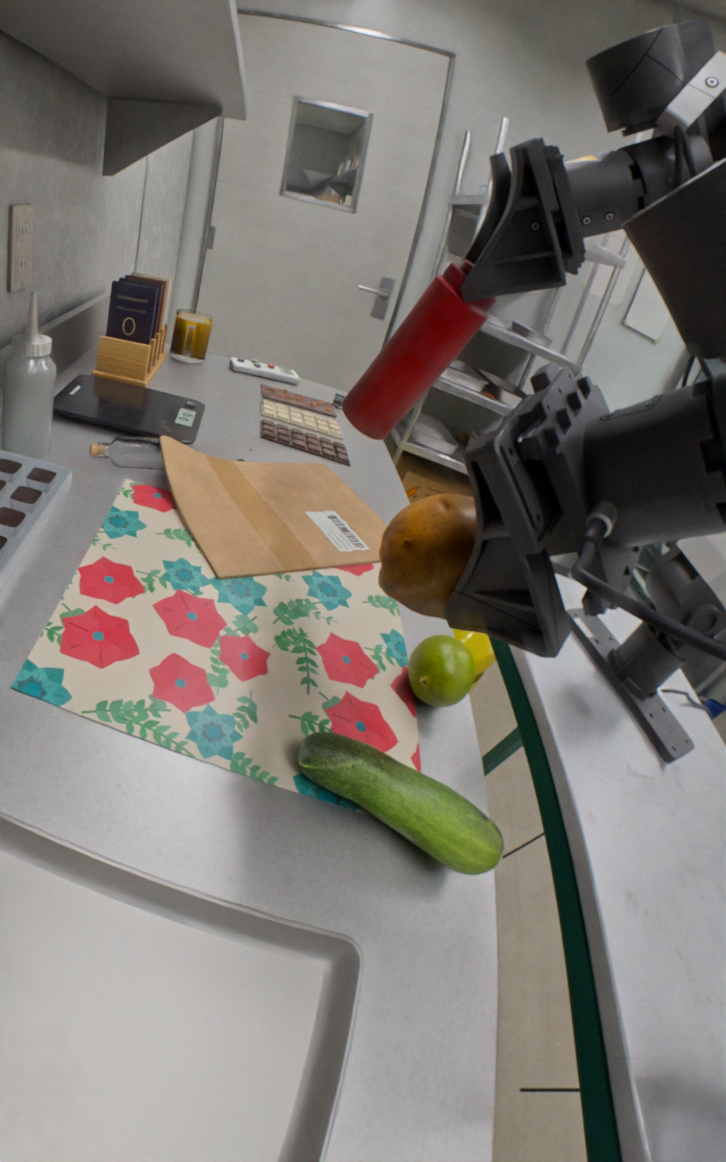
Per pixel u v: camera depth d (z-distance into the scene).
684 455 0.073
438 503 0.214
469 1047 0.132
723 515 0.066
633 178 0.121
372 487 0.597
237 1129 0.133
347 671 0.358
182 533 0.498
